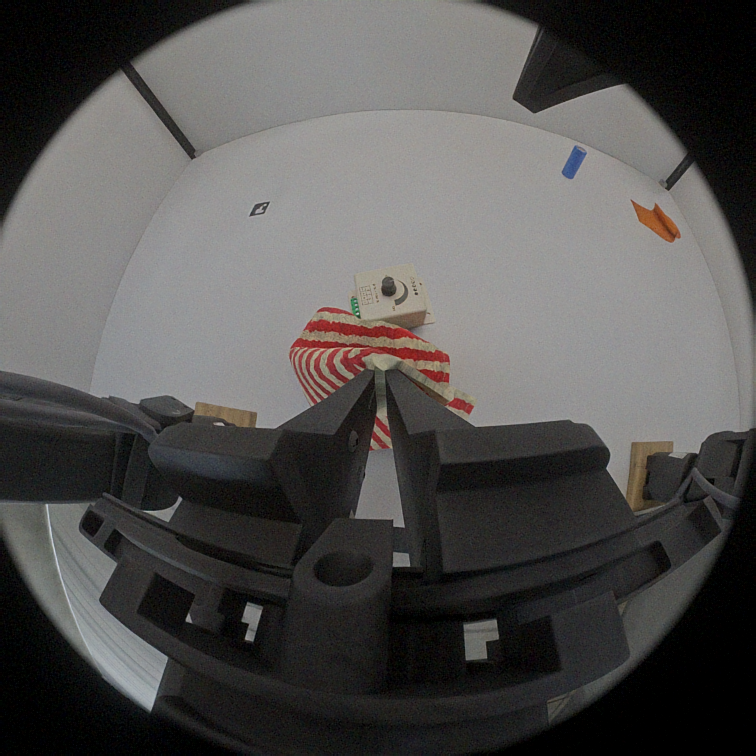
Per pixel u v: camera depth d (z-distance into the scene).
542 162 0.282
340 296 0.275
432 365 0.234
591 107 0.186
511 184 0.278
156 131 0.297
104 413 0.066
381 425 0.178
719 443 0.070
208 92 0.267
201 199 0.375
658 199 0.232
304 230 0.304
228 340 0.287
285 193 0.330
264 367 0.272
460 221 0.274
